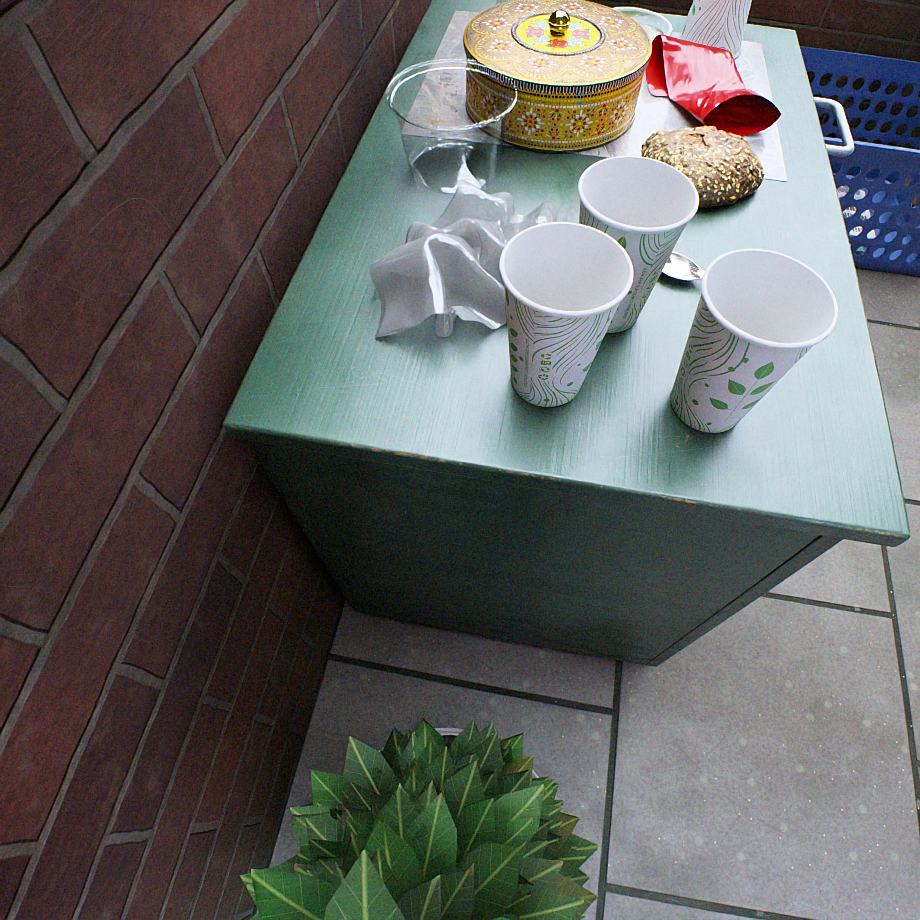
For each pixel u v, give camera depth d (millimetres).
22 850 324
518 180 561
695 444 412
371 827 261
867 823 784
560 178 563
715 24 650
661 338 461
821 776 815
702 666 894
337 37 573
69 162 287
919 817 786
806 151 591
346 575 746
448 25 722
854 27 1305
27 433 291
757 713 859
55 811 349
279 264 539
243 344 499
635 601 627
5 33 238
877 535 382
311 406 428
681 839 779
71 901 374
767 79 662
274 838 780
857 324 470
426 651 907
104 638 376
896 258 1293
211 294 438
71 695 352
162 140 353
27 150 262
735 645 910
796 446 412
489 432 417
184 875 534
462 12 740
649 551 508
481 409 427
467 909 201
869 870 756
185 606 472
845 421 422
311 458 474
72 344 312
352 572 729
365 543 626
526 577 624
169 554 438
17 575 298
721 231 525
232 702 589
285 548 669
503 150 585
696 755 832
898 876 751
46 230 281
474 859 240
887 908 733
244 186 456
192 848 544
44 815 340
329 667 894
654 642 751
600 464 404
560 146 577
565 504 460
